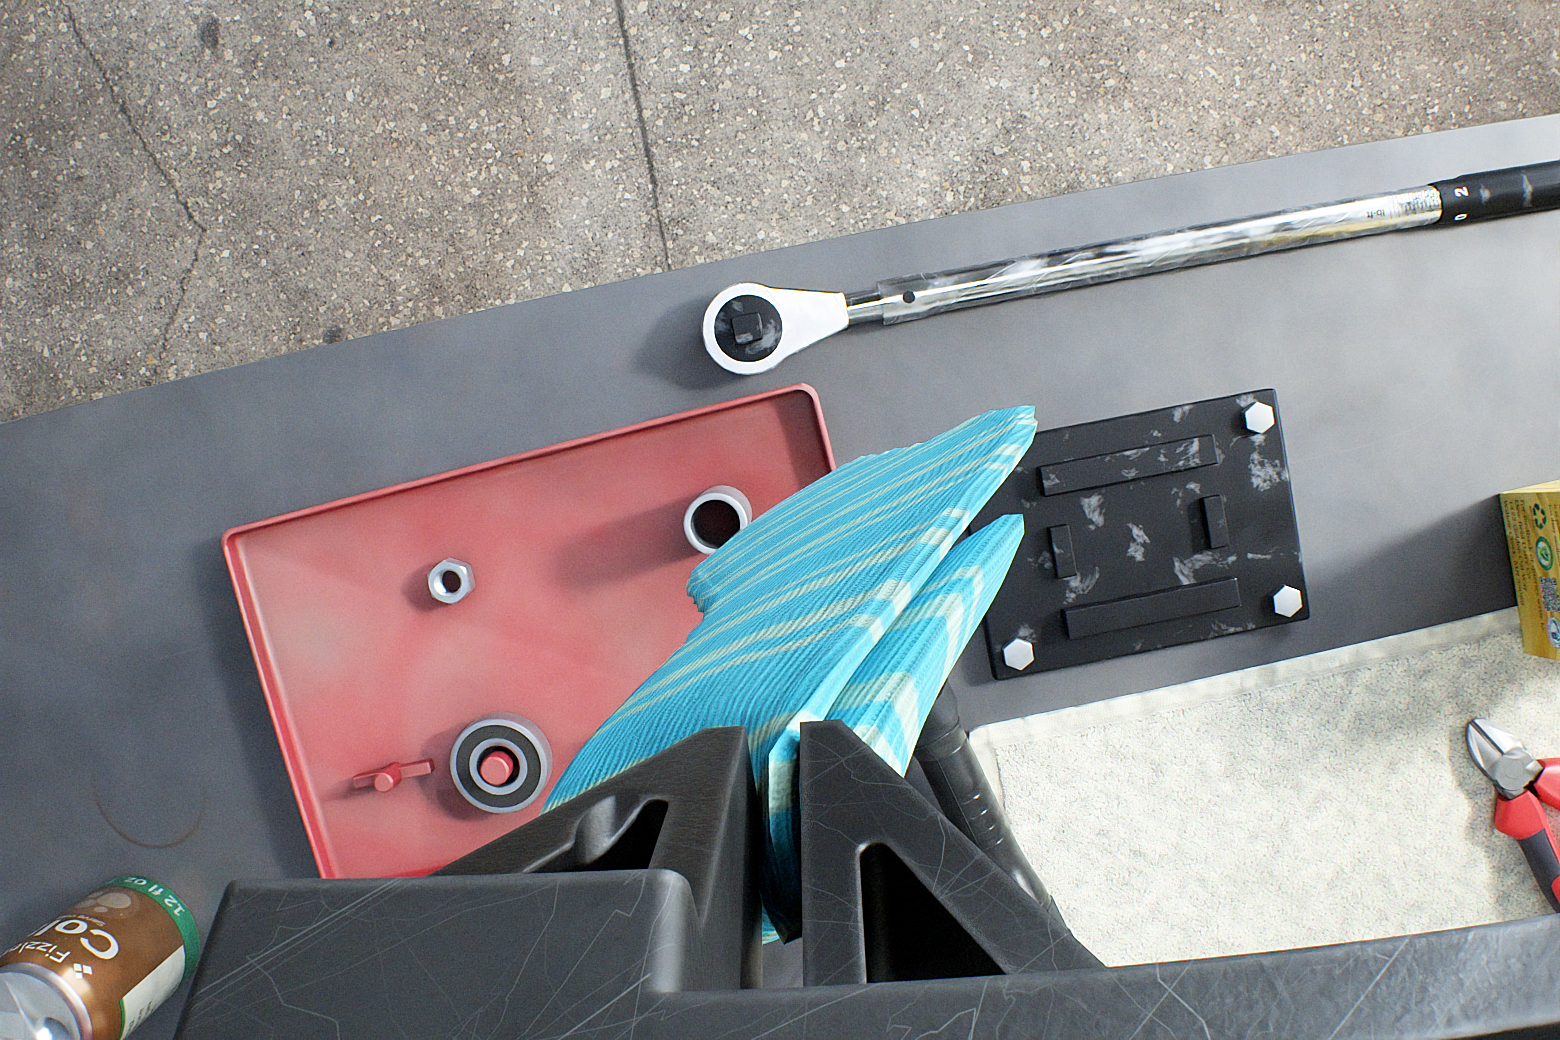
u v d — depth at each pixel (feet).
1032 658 1.864
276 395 1.945
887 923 0.383
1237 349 1.854
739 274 1.888
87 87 4.822
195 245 4.853
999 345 1.875
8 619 2.008
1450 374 1.837
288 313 4.855
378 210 4.799
